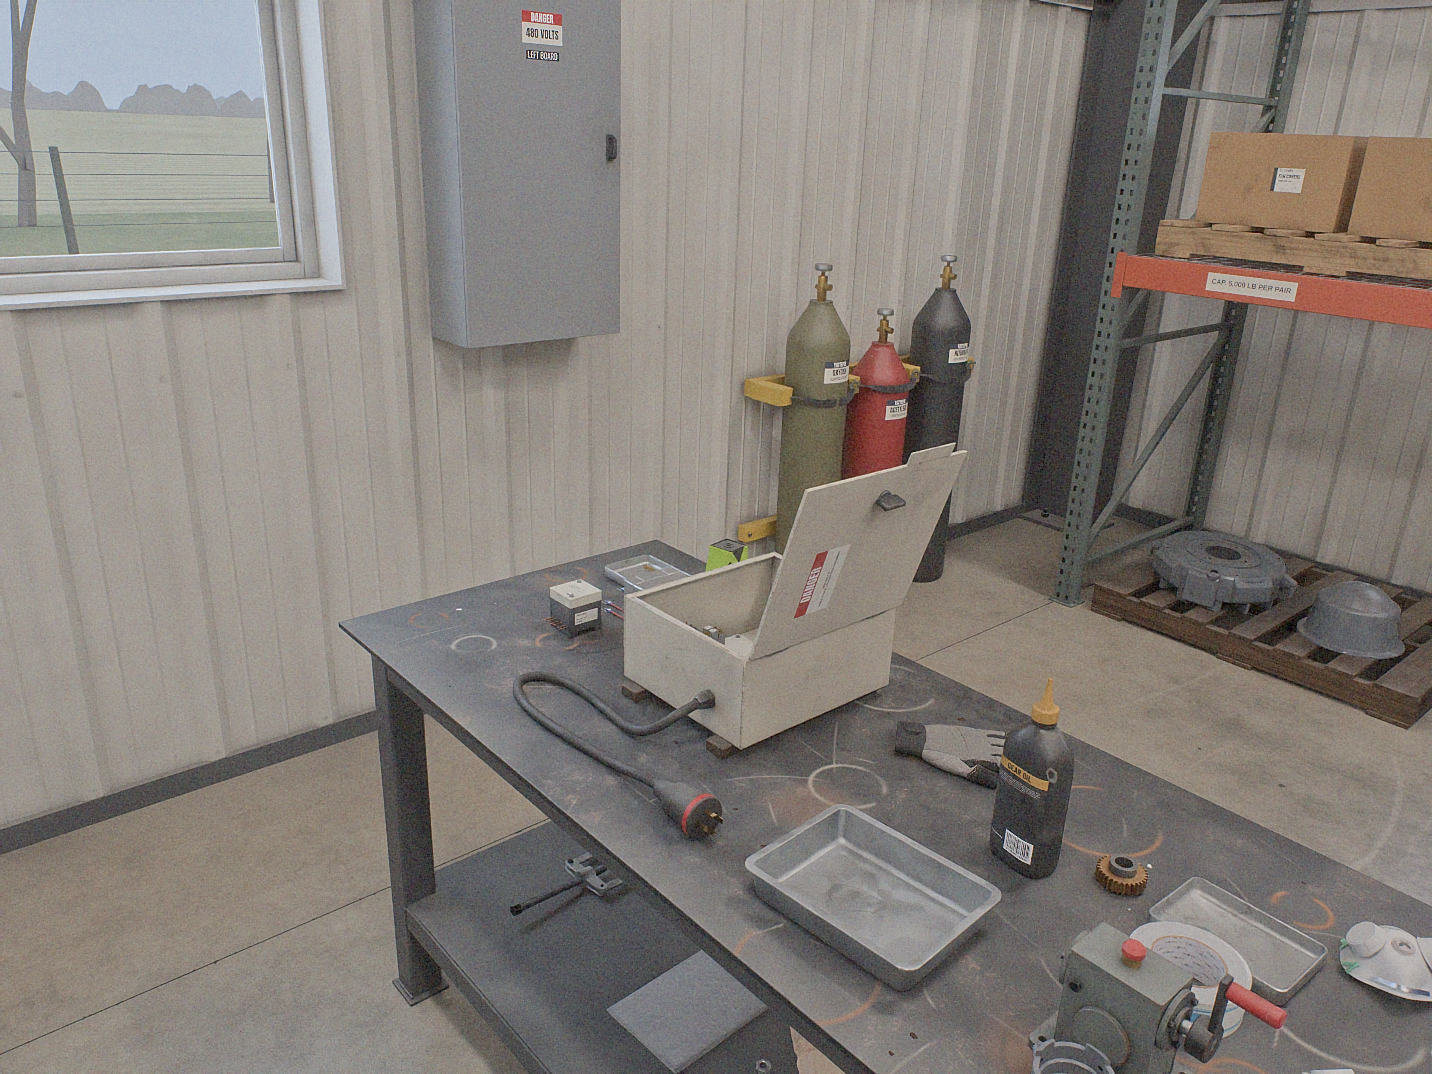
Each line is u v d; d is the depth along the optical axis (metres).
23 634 2.607
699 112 3.469
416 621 2.063
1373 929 1.262
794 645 1.654
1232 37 4.649
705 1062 1.871
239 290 2.683
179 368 2.666
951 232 4.445
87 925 2.476
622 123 3.294
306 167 2.840
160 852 2.729
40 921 2.483
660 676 1.765
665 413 3.737
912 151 4.150
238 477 2.838
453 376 3.164
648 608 1.752
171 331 2.625
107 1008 2.251
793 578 1.520
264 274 2.848
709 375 3.821
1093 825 1.529
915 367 4.232
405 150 2.880
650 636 1.763
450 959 2.084
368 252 2.893
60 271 2.592
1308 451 4.762
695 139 3.489
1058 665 3.904
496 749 1.654
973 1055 1.137
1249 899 1.391
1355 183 3.567
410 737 2.101
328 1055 2.161
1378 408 4.517
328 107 2.698
